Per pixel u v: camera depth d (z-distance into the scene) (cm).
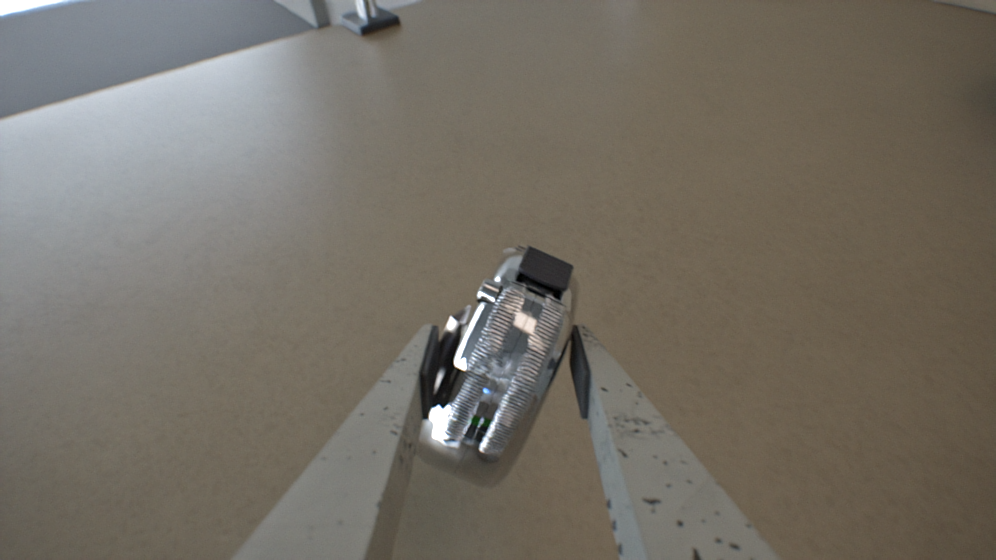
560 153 48.4
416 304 35.9
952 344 31.5
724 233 39.5
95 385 32.4
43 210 45.9
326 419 30.0
